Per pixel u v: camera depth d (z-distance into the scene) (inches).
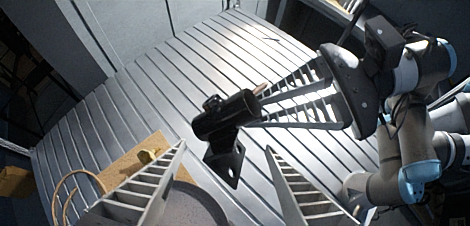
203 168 17.20
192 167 16.72
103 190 14.43
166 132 18.19
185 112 19.34
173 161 5.55
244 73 22.18
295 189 4.85
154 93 20.30
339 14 26.88
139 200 3.80
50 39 12.16
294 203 3.98
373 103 5.80
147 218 3.28
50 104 53.89
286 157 17.56
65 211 12.99
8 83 52.46
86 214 2.74
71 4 11.77
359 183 14.07
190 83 21.12
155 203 3.83
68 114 18.44
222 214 14.09
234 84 21.78
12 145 11.98
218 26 26.61
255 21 28.17
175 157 5.80
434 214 31.93
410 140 6.49
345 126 6.67
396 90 5.74
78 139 17.05
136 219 3.44
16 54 66.36
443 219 31.02
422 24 24.99
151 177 4.64
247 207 15.26
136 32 21.48
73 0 11.53
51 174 14.87
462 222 21.61
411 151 6.27
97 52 18.73
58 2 10.41
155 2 20.02
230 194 16.19
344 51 7.21
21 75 62.03
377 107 5.71
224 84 21.25
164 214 14.14
